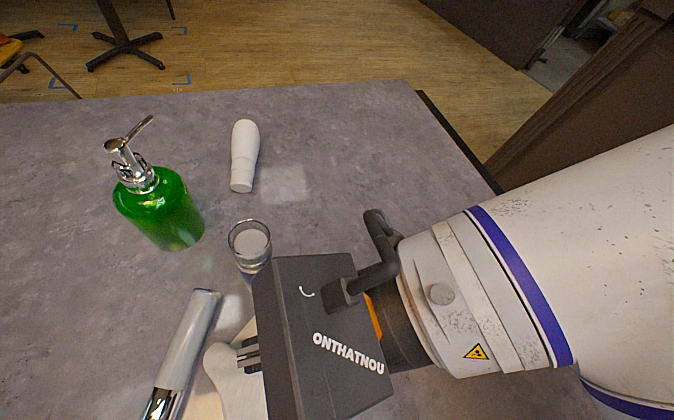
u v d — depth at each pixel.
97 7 2.010
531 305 0.119
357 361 0.107
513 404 0.336
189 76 1.742
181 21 2.086
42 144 0.433
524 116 2.115
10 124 0.444
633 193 0.114
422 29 2.705
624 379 0.115
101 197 0.399
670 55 0.695
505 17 2.453
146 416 0.253
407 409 0.315
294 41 2.188
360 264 0.406
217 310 0.341
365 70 2.117
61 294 0.324
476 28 2.696
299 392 0.090
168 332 0.320
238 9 2.334
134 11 2.059
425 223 0.466
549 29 2.220
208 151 0.478
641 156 0.123
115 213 0.389
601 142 0.854
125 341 0.309
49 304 0.317
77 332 0.306
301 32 2.287
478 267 0.133
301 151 0.513
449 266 0.141
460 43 2.666
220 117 0.529
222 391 0.294
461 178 0.541
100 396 0.280
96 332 0.309
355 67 2.118
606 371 0.120
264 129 0.530
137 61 1.744
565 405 0.344
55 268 0.338
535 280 0.119
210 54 1.910
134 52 1.713
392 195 0.489
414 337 0.151
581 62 2.883
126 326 0.317
